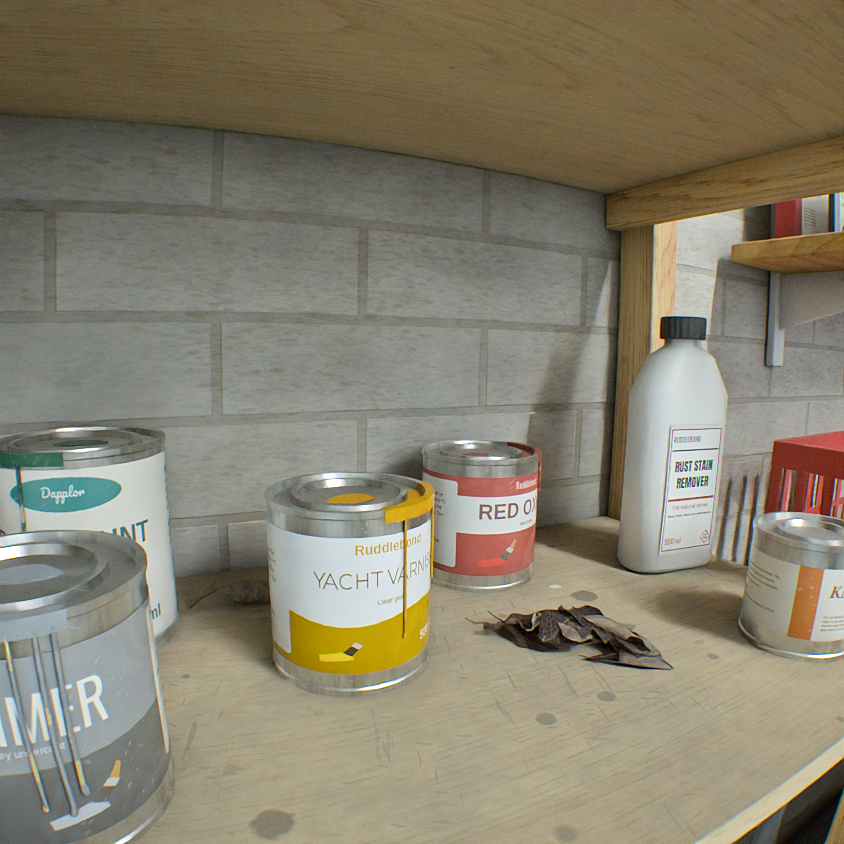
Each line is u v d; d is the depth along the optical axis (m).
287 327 0.426
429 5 0.230
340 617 0.266
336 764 0.221
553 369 0.539
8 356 0.344
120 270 0.369
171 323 0.389
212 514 0.419
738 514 0.708
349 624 0.267
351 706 0.263
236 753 0.224
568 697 0.271
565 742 0.236
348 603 0.265
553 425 0.548
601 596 0.391
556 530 0.540
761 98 0.293
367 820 0.190
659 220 0.490
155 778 0.183
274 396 0.428
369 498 0.298
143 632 0.183
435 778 0.214
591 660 0.305
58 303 0.354
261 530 0.437
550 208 0.515
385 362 0.464
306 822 0.188
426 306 0.473
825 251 0.510
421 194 0.458
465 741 0.238
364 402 0.461
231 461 0.421
